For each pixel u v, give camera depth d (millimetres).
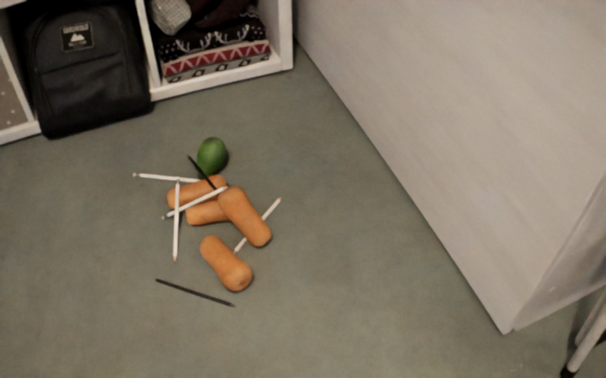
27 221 1042
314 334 872
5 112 1158
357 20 1068
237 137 1223
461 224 897
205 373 819
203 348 851
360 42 1089
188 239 1013
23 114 1186
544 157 635
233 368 827
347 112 1288
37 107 1146
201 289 933
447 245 970
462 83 772
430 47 828
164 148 1199
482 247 848
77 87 1155
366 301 917
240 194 958
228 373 820
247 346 855
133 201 1083
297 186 1112
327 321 889
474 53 717
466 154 820
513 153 698
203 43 1260
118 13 1158
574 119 562
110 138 1227
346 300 919
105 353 837
